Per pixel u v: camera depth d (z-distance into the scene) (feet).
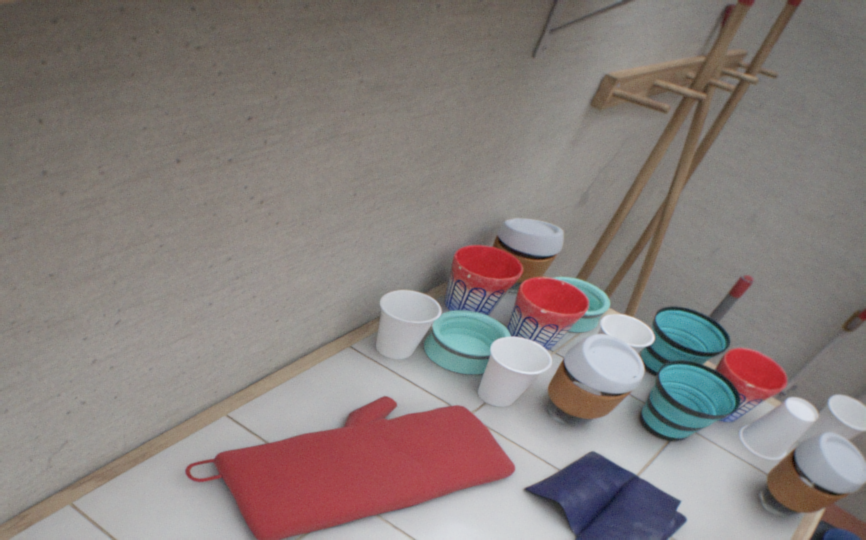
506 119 2.597
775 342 5.560
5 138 1.212
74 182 1.419
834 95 4.059
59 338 1.763
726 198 5.040
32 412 1.900
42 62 1.138
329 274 2.556
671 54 3.291
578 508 2.468
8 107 1.164
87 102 1.281
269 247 2.149
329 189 2.137
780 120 4.400
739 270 5.362
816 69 4.015
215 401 2.654
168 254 1.832
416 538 2.358
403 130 2.166
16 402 1.818
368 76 1.829
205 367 2.416
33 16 1.050
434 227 2.889
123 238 1.662
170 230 1.765
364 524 2.364
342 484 2.340
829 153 4.341
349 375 2.837
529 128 2.802
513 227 3.110
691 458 2.829
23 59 1.106
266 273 2.250
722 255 5.371
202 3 1.271
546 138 3.003
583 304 2.980
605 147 3.648
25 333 1.657
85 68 1.213
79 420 2.096
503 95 2.434
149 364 2.155
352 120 1.941
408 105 2.074
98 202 1.514
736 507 2.682
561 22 2.297
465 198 2.887
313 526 2.244
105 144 1.399
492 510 2.488
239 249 2.045
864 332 5.009
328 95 1.780
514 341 2.750
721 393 2.809
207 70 1.429
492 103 2.425
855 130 4.127
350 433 2.506
